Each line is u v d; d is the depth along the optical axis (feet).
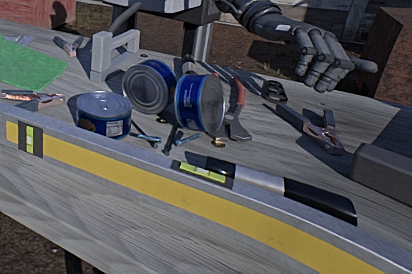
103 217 1.237
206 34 4.361
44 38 3.161
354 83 8.650
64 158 1.453
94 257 1.167
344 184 1.473
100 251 1.145
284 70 9.278
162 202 1.273
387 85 6.917
